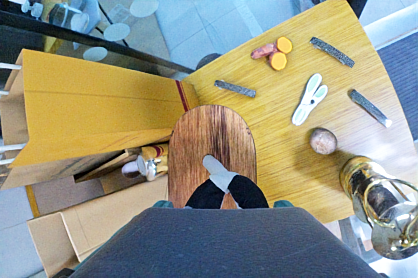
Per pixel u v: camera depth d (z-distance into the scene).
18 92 0.209
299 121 0.366
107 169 0.511
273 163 0.401
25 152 0.172
